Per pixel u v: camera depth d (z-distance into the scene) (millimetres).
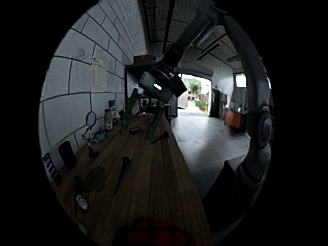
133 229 52
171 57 152
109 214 73
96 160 227
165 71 142
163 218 89
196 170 1114
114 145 349
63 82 103
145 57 925
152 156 291
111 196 121
